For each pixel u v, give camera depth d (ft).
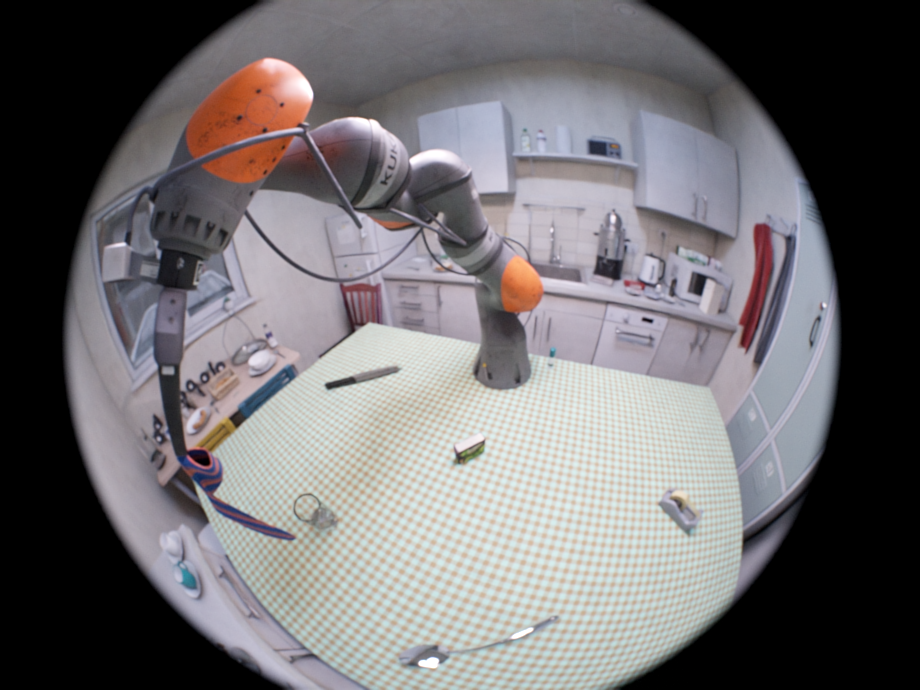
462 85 3.998
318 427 2.409
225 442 2.030
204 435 2.137
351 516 1.542
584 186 4.500
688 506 0.969
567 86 3.053
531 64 2.964
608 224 4.122
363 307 6.936
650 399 2.258
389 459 2.074
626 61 1.576
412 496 1.739
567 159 4.148
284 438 2.232
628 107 2.668
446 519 1.547
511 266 1.988
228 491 1.458
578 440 2.038
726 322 2.673
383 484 1.839
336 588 0.943
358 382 3.087
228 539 0.977
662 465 1.511
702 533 0.703
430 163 1.214
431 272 5.606
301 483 1.766
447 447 2.173
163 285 0.282
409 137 5.471
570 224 5.178
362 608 0.830
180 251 0.306
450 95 4.296
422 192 1.321
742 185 1.431
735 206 1.892
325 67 2.413
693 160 2.082
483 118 3.739
